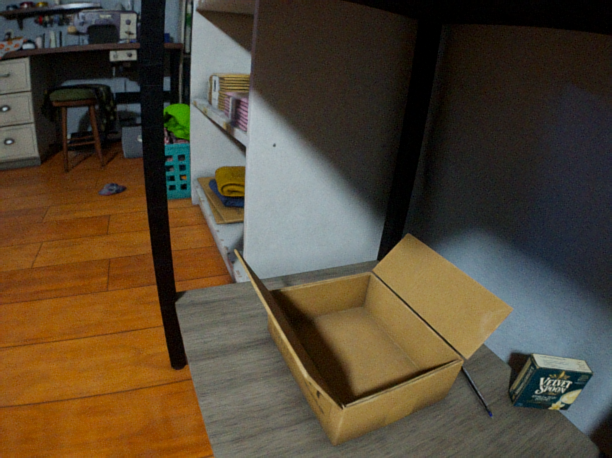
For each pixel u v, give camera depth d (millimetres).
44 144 2027
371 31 633
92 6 1970
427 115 749
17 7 1804
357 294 653
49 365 662
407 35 667
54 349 707
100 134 2306
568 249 490
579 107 437
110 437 546
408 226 862
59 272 981
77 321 806
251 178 678
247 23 1285
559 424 432
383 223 880
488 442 414
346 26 609
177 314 617
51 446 496
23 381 605
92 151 2311
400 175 748
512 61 529
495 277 635
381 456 399
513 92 542
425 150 773
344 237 846
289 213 751
